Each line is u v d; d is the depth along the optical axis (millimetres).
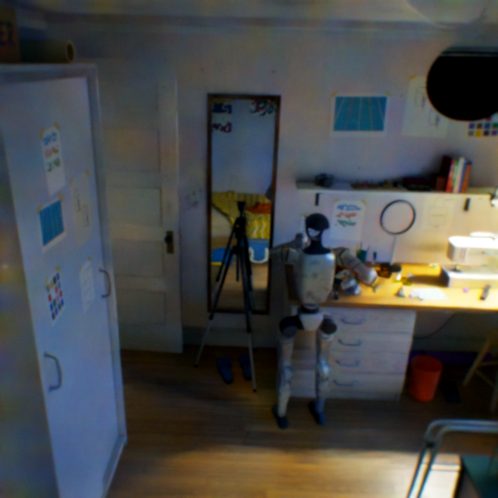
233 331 3593
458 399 3082
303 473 2529
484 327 3527
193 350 3571
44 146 1513
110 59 2797
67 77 1663
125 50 2902
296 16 2672
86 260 2022
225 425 2847
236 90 2967
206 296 3506
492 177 3115
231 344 3634
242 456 2627
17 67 1304
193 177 3179
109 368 2420
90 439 2074
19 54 1602
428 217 3226
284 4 2125
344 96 2959
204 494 2392
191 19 2827
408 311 2798
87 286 2043
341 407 3021
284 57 2887
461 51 2017
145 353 3520
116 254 3273
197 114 3028
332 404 3045
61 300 1693
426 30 2808
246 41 2861
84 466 2007
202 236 3333
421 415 2970
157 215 3143
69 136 1788
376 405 3047
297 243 2635
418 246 3309
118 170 3043
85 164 1969
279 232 3303
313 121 3021
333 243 3321
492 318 3497
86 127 1966
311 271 2459
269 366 3408
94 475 2148
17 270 1386
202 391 3133
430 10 2207
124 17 2834
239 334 3599
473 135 3017
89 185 2027
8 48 1518
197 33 2846
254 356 3518
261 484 2457
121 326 3471
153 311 3414
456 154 3017
